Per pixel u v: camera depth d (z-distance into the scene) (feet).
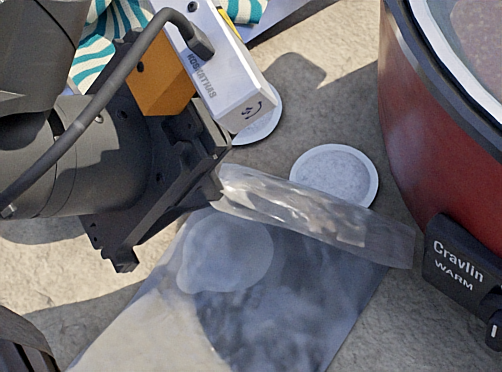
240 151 2.757
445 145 2.204
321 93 2.819
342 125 2.775
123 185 2.068
